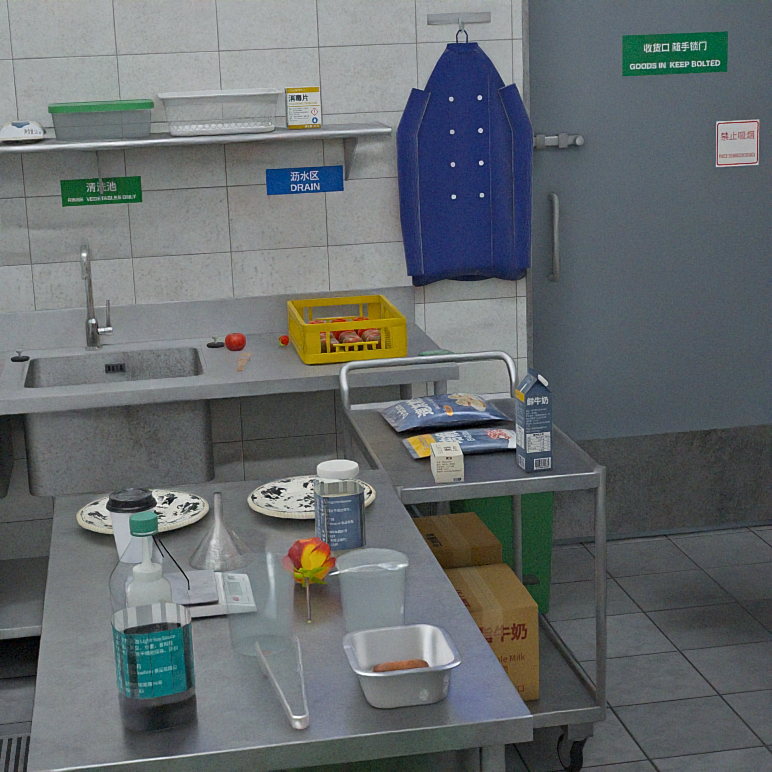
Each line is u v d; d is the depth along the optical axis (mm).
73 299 4739
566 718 3648
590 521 5365
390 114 4781
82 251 4405
